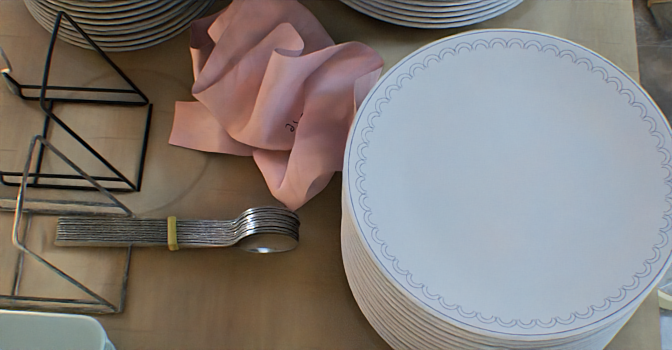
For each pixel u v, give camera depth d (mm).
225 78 919
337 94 934
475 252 774
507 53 839
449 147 812
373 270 772
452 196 794
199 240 908
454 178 800
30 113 984
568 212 788
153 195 947
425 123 820
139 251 923
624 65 1011
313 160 885
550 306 747
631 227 779
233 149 954
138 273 914
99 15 939
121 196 946
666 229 769
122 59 1010
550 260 771
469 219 785
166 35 995
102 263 918
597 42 1022
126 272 910
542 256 773
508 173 802
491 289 758
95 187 946
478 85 834
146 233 913
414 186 797
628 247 770
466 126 820
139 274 914
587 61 832
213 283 910
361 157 794
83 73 1003
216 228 911
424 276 756
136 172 957
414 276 753
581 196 794
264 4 937
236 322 895
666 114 1223
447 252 774
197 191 949
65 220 922
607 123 818
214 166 960
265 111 899
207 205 943
